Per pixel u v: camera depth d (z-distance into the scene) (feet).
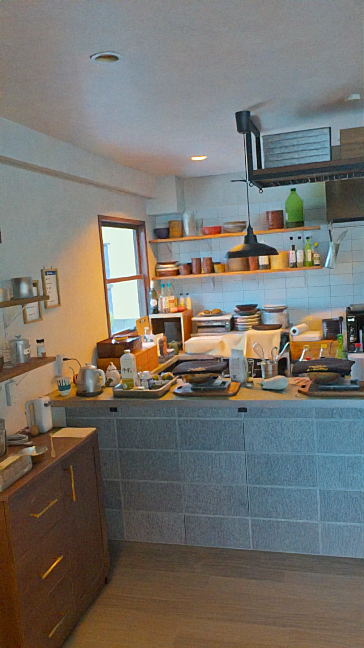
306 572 9.836
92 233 13.066
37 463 8.077
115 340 13.350
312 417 10.061
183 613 8.952
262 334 15.253
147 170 15.245
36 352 10.478
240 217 16.937
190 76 7.690
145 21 5.831
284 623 8.527
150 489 11.143
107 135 10.801
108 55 6.844
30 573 7.472
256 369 15.517
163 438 10.917
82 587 8.944
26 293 9.167
